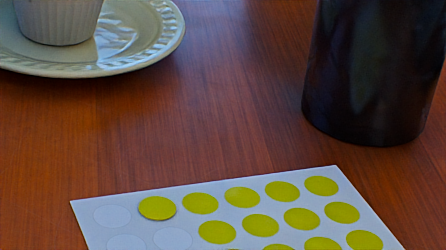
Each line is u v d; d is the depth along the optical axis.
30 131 0.515
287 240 0.458
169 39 0.592
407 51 0.505
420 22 0.497
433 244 0.470
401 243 0.467
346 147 0.538
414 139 0.554
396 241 0.467
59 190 0.473
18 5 0.574
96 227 0.450
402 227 0.479
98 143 0.513
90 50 0.586
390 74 0.512
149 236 0.448
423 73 0.519
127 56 0.574
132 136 0.522
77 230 0.447
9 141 0.505
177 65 0.599
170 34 0.599
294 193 0.492
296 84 0.595
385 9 0.492
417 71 0.516
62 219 0.453
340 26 0.510
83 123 0.528
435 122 0.574
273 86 0.589
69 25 0.574
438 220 0.487
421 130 0.554
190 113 0.550
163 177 0.492
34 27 0.576
